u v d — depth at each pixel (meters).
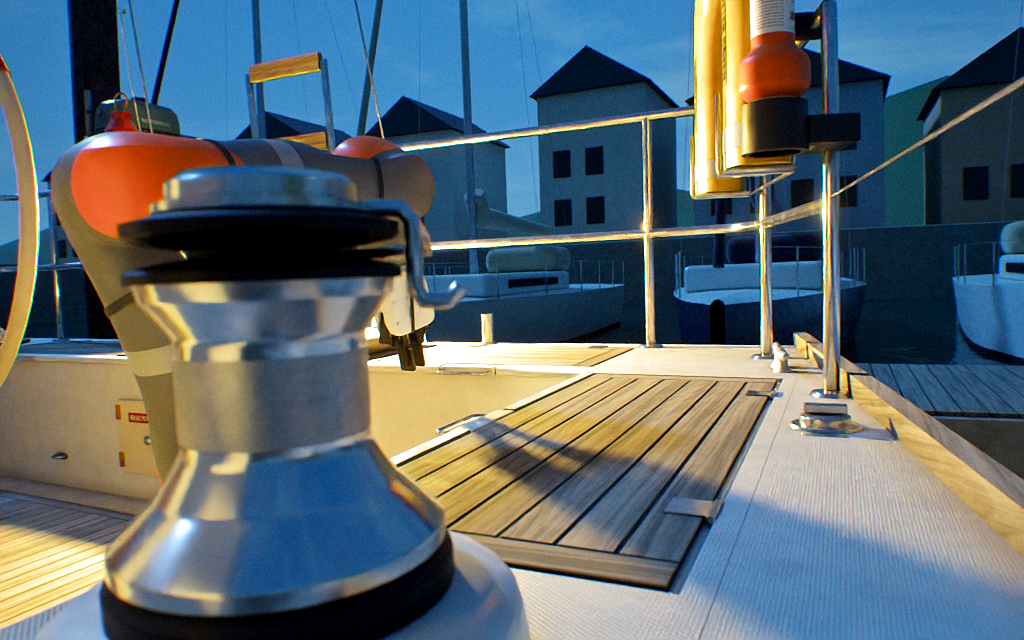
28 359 2.297
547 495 0.680
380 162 1.053
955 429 4.202
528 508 0.642
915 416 0.794
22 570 1.616
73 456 2.286
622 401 1.138
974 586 0.453
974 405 4.384
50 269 2.898
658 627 0.423
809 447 0.819
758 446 0.832
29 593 1.492
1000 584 0.454
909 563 0.494
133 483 2.172
